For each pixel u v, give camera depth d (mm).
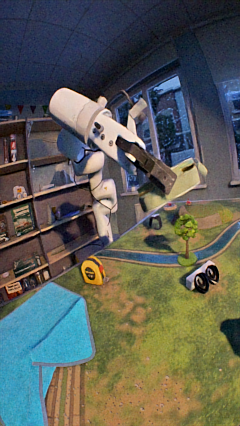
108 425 65
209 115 1242
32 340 202
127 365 159
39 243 1740
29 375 117
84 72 1866
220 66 875
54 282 434
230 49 690
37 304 322
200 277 262
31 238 1663
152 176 208
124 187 2584
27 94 1582
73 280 437
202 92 1224
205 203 817
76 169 656
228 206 627
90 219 2413
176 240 523
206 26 777
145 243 582
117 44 1427
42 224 1787
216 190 1365
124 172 2553
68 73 1763
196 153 1513
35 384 104
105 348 198
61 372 147
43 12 648
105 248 633
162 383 113
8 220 1434
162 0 716
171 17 932
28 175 1486
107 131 211
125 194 2440
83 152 457
